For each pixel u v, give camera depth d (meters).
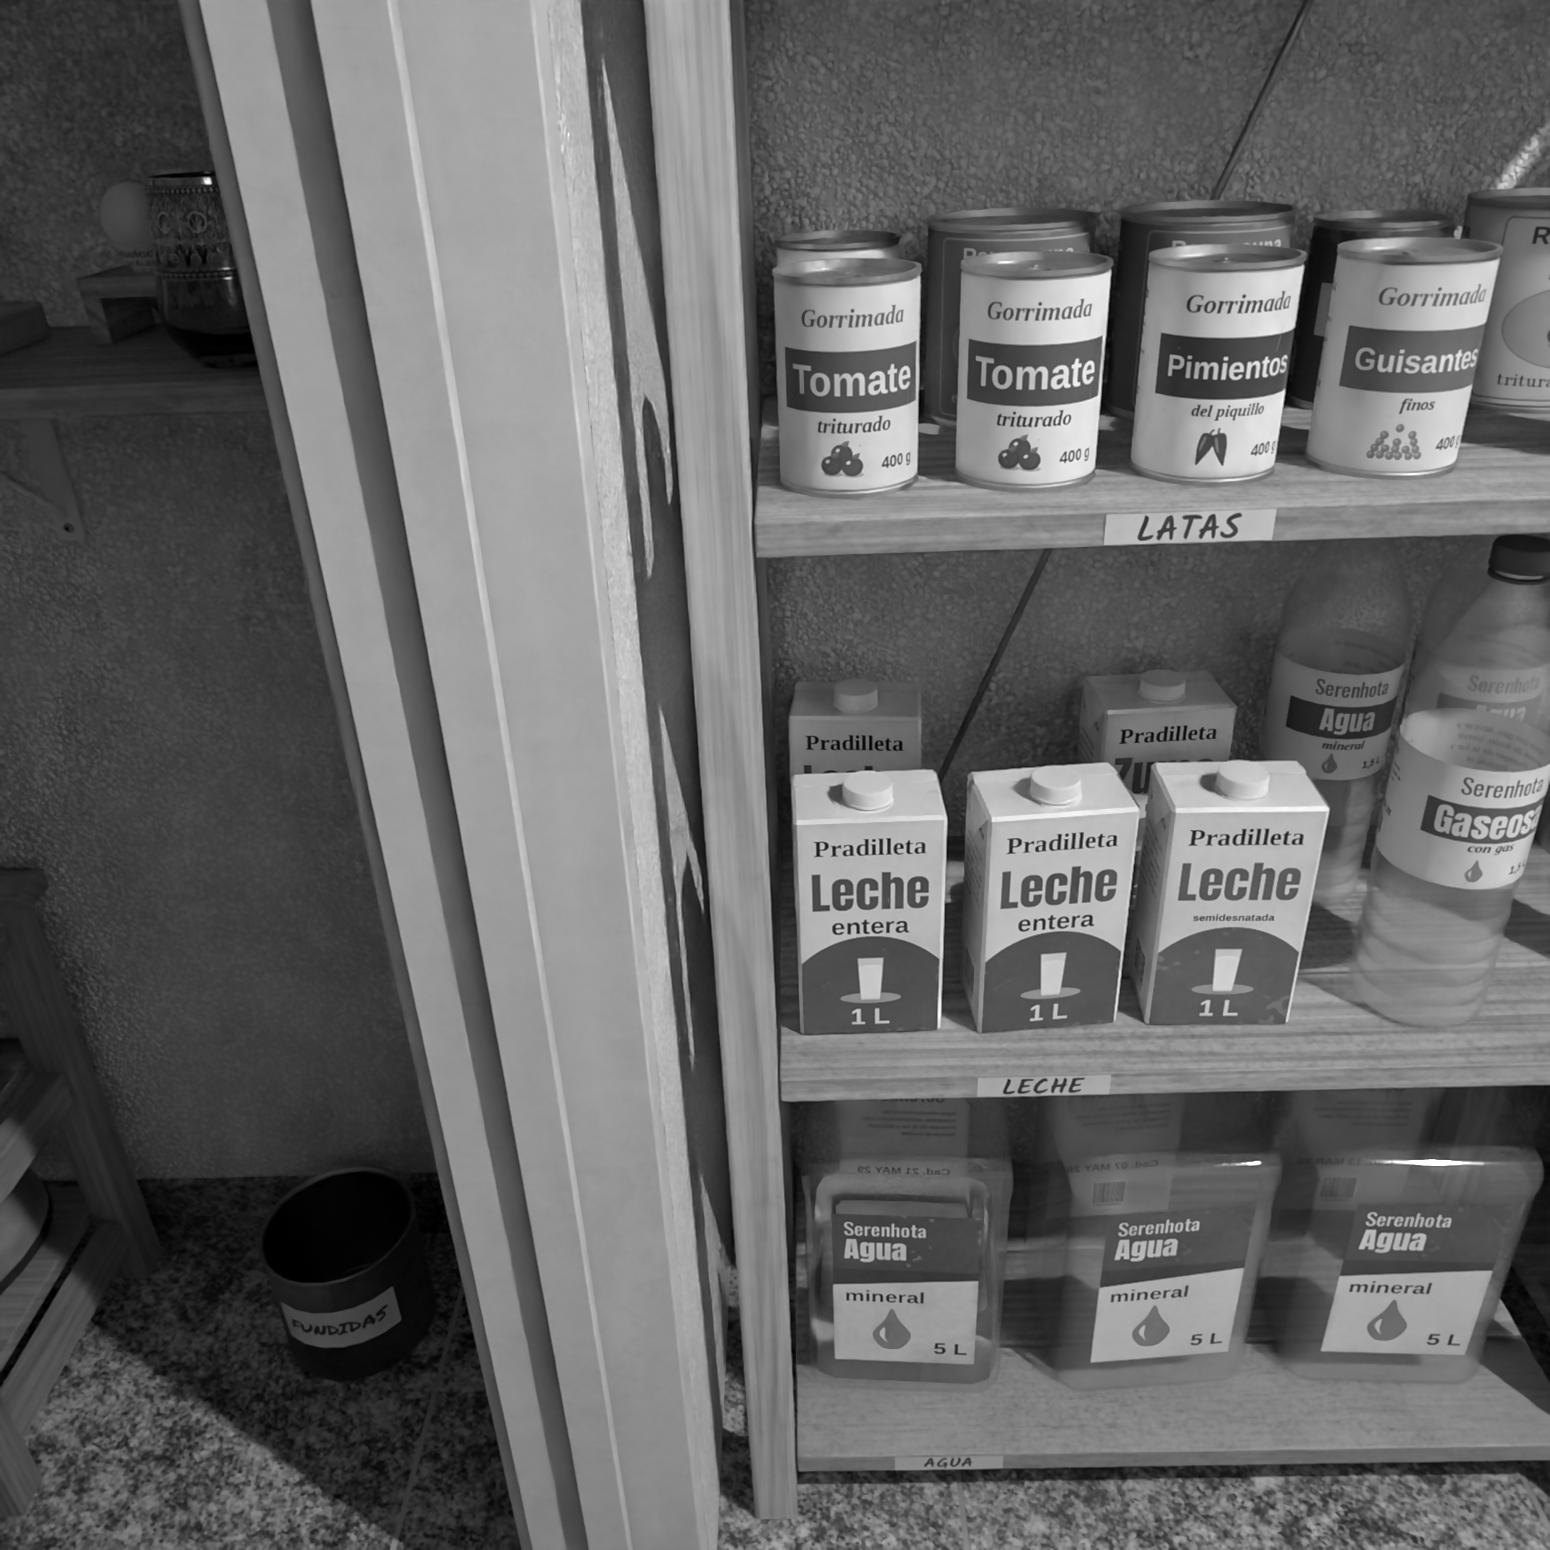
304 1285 1.111
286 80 0.469
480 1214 0.747
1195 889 0.805
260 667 1.033
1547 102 0.834
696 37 0.546
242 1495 1.084
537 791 0.612
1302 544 0.978
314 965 1.175
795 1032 0.866
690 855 0.971
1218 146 0.848
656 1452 0.852
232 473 0.957
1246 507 0.645
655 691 0.773
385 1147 1.282
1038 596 0.999
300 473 0.539
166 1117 1.265
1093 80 0.830
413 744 0.600
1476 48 0.820
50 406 0.722
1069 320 0.638
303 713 1.052
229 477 0.959
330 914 1.148
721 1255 1.164
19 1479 1.070
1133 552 0.982
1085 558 0.984
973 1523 1.041
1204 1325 1.019
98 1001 1.197
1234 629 1.011
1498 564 0.729
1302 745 0.911
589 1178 0.733
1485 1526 1.024
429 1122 0.721
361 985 1.185
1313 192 0.861
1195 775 0.814
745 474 0.636
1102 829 0.786
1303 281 0.888
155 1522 1.066
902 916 0.816
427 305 0.495
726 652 0.682
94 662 1.032
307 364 0.518
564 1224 0.734
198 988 1.188
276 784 1.084
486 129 0.477
